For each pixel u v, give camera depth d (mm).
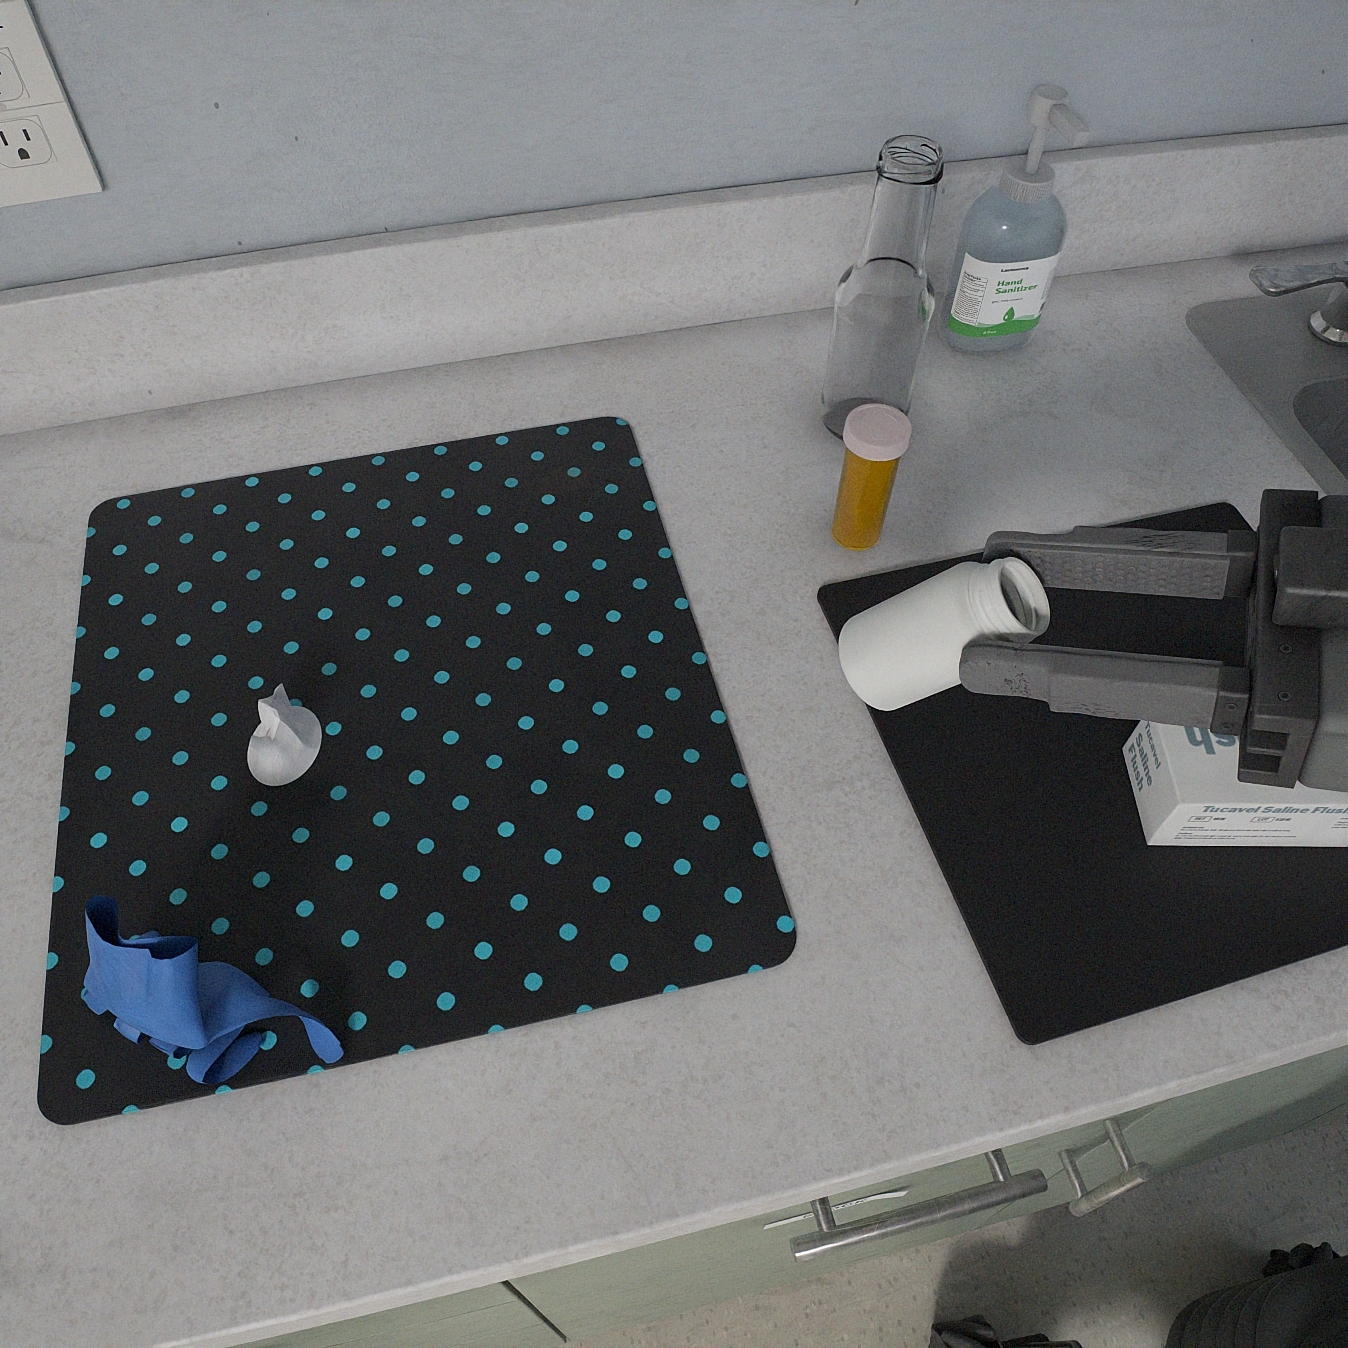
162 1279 438
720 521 693
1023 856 551
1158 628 639
